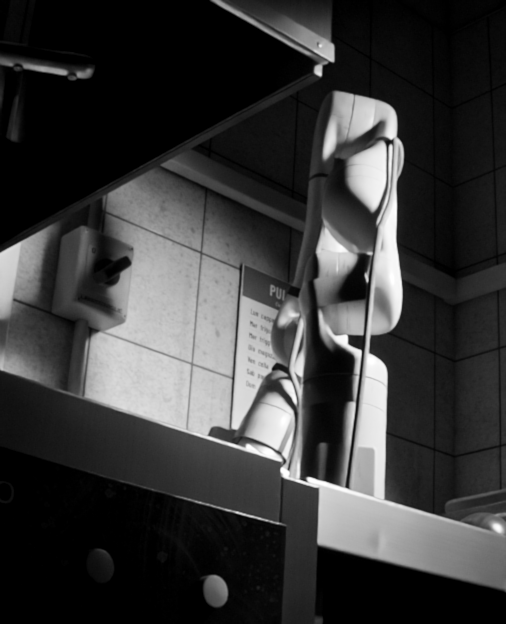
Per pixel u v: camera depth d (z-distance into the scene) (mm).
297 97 2372
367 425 1286
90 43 1636
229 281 2116
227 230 2145
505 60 2638
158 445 954
